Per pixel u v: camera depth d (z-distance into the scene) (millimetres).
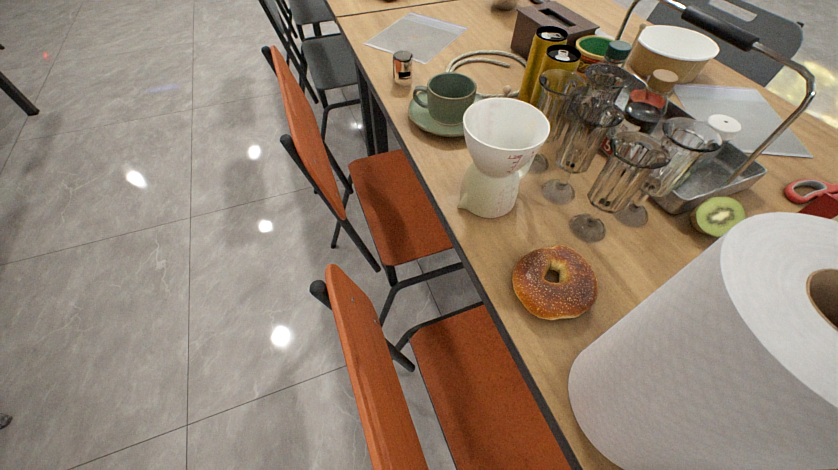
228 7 2689
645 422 252
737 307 172
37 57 2205
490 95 674
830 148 600
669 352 217
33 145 1700
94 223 1417
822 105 1979
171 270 1290
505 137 474
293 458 944
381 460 273
